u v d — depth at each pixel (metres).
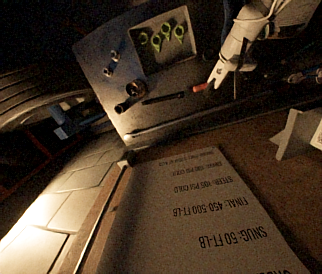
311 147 0.223
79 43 0.411
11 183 1.113
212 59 0.440
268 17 0.134
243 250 0.145
